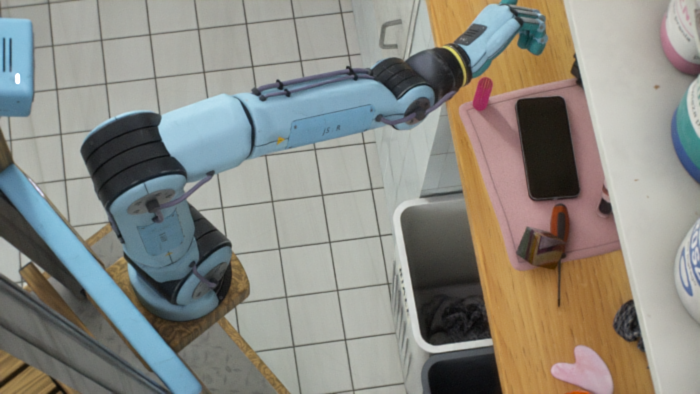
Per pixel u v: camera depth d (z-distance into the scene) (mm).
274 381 2757
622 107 1678
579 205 2065
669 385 1561
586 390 1969
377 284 3017
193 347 2774
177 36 3205
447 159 2496
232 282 2247
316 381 2937
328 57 3203
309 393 2928
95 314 2789
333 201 3079
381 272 3026
